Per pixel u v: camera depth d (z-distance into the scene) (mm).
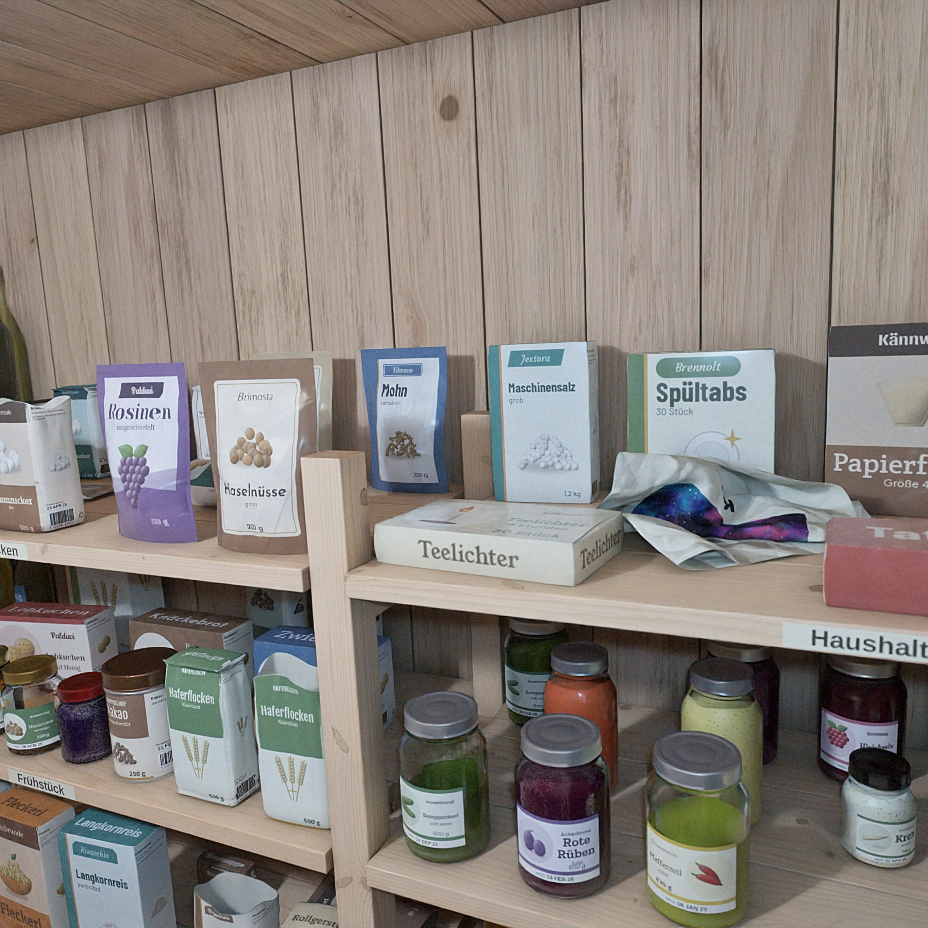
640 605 585
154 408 816
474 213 1005
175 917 997
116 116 1221
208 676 828
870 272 834
